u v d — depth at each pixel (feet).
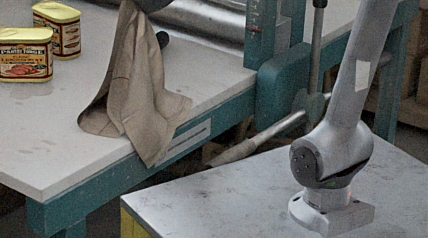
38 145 4.632
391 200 4.490
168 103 5.007
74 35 5.555
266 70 5.488
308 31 6.188
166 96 5.094
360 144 4.178
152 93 4.874
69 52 5.572
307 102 5.626
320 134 4.085
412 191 4.574
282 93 5.544
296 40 5.802
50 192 4.312
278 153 4.871
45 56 5.227
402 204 4.461
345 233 4.216
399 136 10.843
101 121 4.885
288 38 5.724
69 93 5.186
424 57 10.575
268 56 5.573
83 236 4.584
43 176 4.363
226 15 5.781
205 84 5.364
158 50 4.823
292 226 4.252
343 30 6.348
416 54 10.600
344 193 4.225
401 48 7.239
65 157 4.533
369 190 4.567
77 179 4.447
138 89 4.679
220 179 4.607
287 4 5.678
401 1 7.025
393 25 6.990
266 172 4.687
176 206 4.367
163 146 4.868
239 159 5.096
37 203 4.306
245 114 5.555
